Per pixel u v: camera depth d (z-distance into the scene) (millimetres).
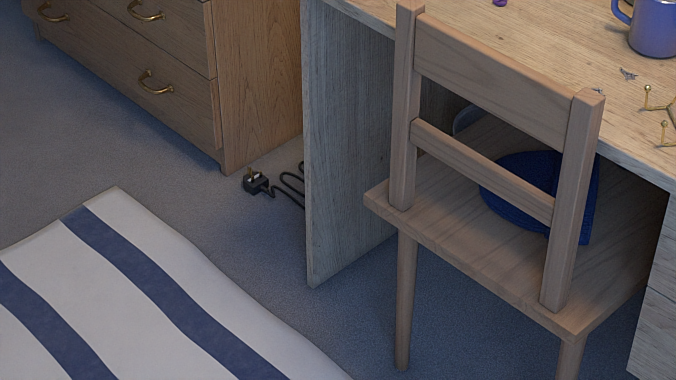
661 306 1535
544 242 1731
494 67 1480
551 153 1863
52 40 2899
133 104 2747
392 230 2388
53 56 2902
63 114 2717
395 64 1620
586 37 1629
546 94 1433
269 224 2423
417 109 1667
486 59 1484
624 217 1774
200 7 2245
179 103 2498
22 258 2334
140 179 2535
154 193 2499
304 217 2439
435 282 2292
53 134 2658
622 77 1554
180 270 2307
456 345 2165
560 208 1505
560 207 1504
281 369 2110
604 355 2146
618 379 2103
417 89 1641
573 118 1410
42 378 2100
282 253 2355
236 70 2393
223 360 2129
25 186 2517
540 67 1572
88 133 2661
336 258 2283
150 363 2126
